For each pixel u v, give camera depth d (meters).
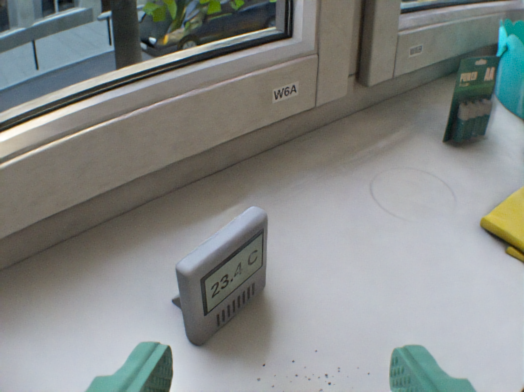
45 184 0.365
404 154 0.548
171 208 0.466
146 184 0.465
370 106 0.649
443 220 0.453
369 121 0.609
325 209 0.467
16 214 0.358
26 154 0.343
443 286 0.384
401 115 0.626
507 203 0.451
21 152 0.341
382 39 0.559
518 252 0.404
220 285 0.321
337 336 0.347
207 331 0.335
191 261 0.298
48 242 0.418
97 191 0.403
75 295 0.373
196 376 0.318
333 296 0.379
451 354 0.327
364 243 0.428
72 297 0.371
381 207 0.470
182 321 0.357
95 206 0.436
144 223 0.448
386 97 0.665
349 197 0.482
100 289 0.380
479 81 0.540
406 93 0.683
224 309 0.342
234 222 0.328
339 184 0.499
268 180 0.504
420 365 0.129
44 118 0.363
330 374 0.320
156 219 0.452
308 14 0.478
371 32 0.546
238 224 0.327
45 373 0.308
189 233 0.438
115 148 0.395
